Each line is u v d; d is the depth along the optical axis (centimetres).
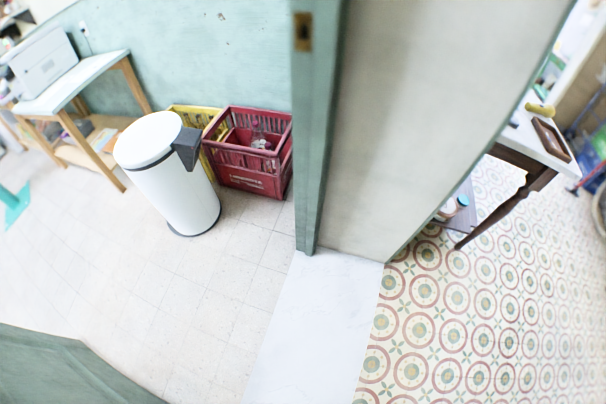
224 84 111.6
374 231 89.8
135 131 77.7
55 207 129.8
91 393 48.3
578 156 150.2
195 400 77.5
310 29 32.1
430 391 78.4
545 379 68.4
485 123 39.1
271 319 98.9
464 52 30.1
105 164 115.2
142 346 88.2
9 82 72.5
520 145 47.8
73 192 137.3
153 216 126.5
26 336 47.9
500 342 86.0
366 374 85.3
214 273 109.8
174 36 90.9
